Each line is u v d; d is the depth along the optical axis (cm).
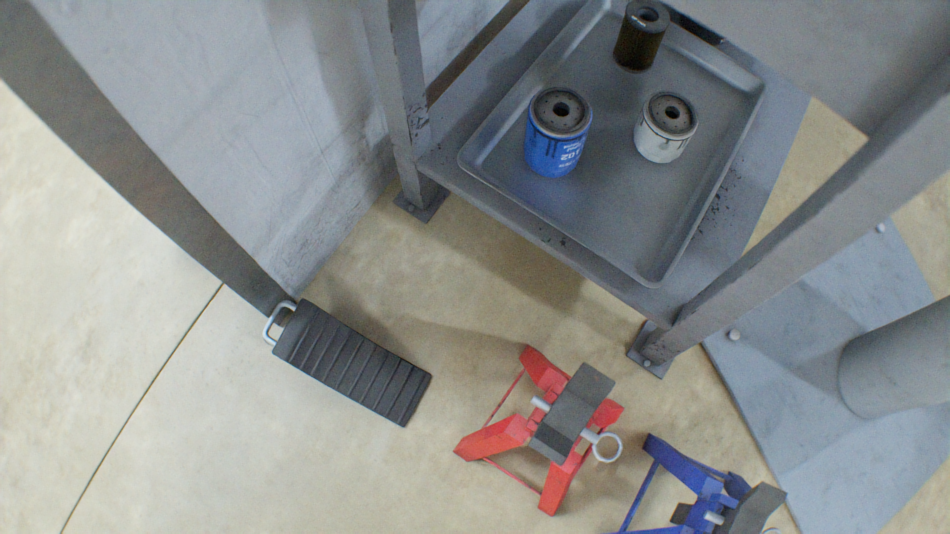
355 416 86.8
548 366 69.7
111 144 40.5
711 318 64.2
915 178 29.1
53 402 85.6
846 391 84.6
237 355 89.3
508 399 87.9
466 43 91.0
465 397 87.9
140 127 42.9
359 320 91.4
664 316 74.4
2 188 99.1
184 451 84.3
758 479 83.6
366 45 66.9
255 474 83.6
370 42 58.9
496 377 88.9
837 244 39.7
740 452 85.1
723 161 78.8
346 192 86.4
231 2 43.7
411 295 92.7
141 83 40.2
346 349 84.7
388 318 91.5
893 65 28.2
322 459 84.7
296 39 54.9
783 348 88.9
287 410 86.9
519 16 89.1
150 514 80.7
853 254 94.2
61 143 102.1
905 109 28.5
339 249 94.9
